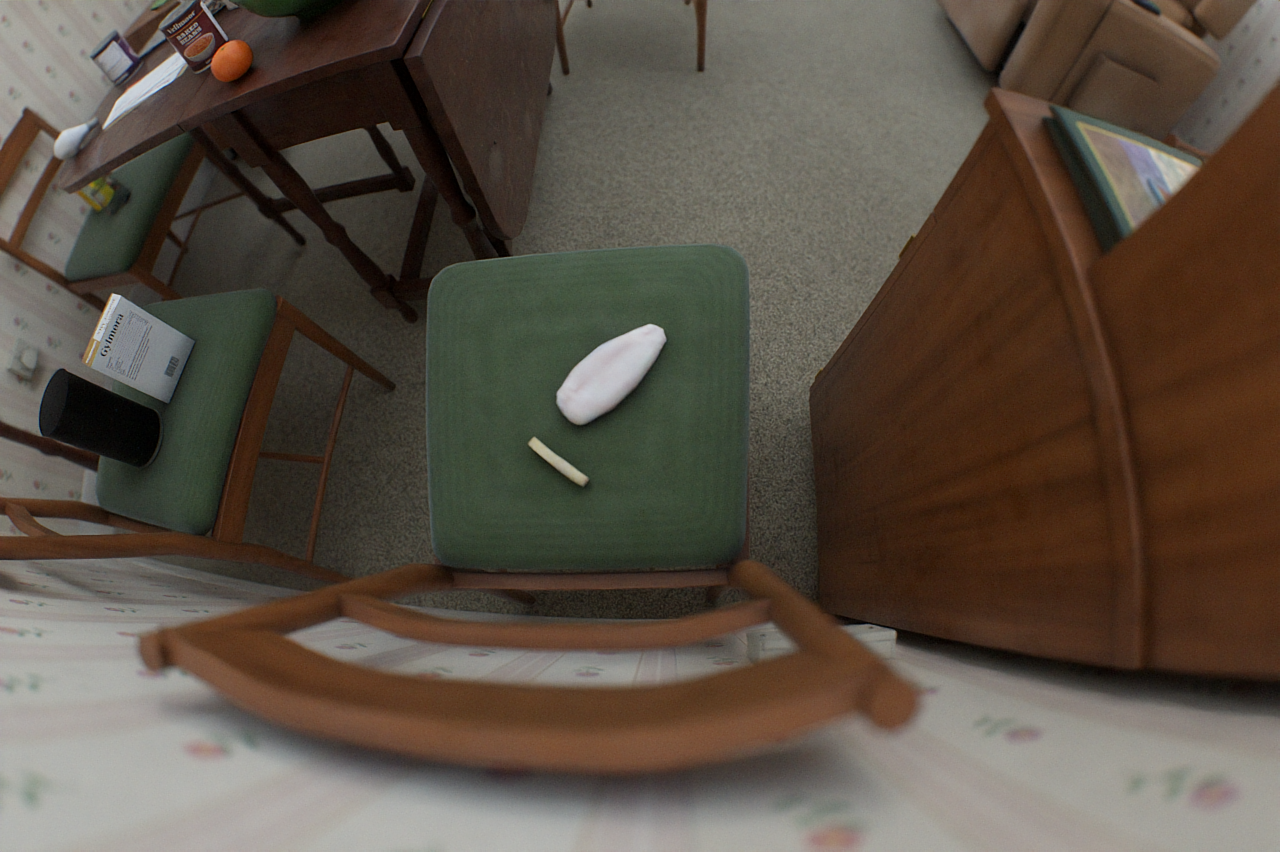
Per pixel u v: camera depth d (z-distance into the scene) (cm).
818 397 91.4
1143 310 20.4
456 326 63.4
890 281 58.1
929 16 146.8
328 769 18.1
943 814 14.1
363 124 58.4
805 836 14.6
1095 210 25.1
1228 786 6.7
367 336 117.4
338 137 140.5
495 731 17.6
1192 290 16.4
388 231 126.1
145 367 57.7
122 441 54.4
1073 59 91.5
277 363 73.7
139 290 118.0
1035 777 14.7
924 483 50.4
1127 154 24.8
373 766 19.6
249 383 67.5
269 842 10.8
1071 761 14.8
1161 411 19.5
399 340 116.4
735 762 23.3
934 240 45.7
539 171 127.9
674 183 124.0
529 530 56.0
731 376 59.9
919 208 119.0
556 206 124.1
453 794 18.1
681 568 98.8
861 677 17.4
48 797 6.4
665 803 18.6
